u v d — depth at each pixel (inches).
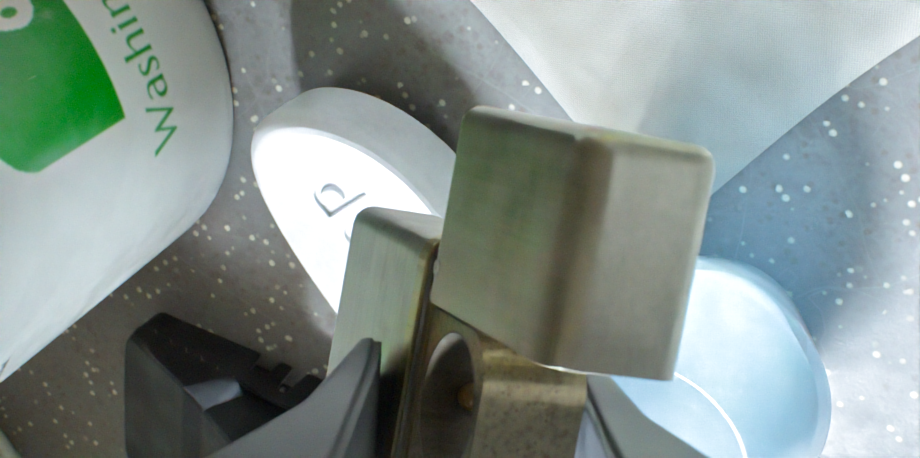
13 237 14.46
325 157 15.83
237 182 18.15
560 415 6.96
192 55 16.77
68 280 15.55
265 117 16.01
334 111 15.80
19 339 15.23
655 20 14.62
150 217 16.66
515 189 6.59
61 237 15.12
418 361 7.58
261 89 17.32
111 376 20.84
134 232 16.46
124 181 15.89
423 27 15.93
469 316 6.89
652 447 6.49
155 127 16.23
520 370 6.90
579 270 6.08
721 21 14.32
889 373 15.27
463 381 7.58
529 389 6.89
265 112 17.45
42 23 15.11
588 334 6.12
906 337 15.00
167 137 16.45
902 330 14.99
